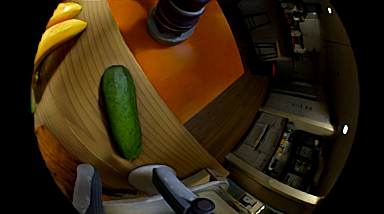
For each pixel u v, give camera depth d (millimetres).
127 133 88
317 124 771
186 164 205
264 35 1324
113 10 144
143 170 134
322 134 604
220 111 1354
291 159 963
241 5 1181
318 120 811
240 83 1531
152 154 153
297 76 2457
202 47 362
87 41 61
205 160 241
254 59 1751
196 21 208
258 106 2230
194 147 207
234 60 484
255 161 1324
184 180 206
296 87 1769
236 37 1324
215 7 357
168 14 161
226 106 1411
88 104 81
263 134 1690
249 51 1597
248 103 1825
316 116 909
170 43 268
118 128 80
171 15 164
